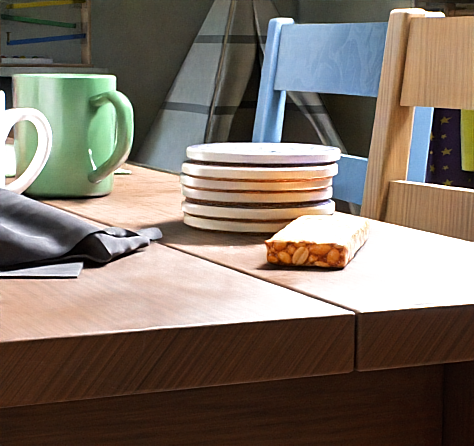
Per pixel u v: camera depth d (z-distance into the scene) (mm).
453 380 711
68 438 635
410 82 1195
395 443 709
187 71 6277
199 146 912
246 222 866
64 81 1043
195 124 6027
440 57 1167
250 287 681
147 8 6608
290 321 607
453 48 1155
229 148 896
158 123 6362
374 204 1211
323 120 6100
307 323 611
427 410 715
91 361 571
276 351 606
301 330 610
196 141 5935
